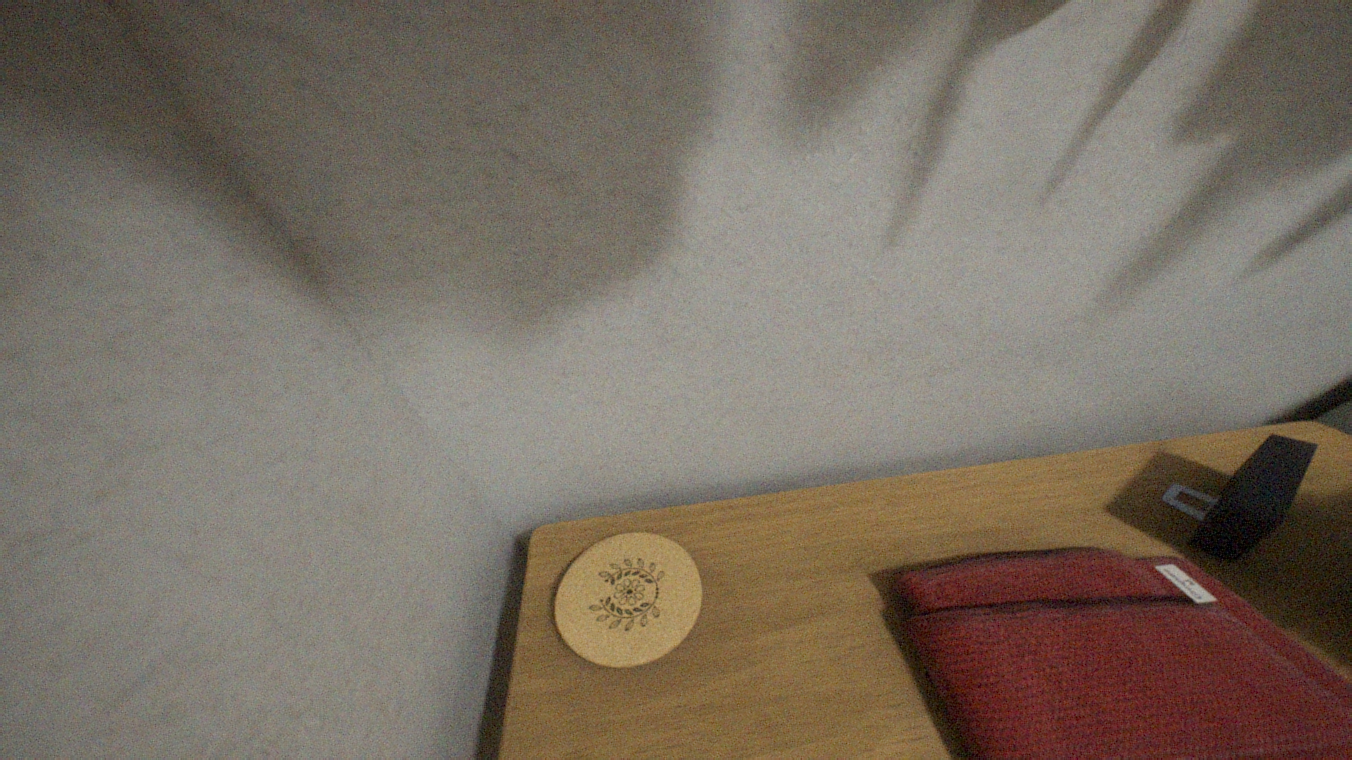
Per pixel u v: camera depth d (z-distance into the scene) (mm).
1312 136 236
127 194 123
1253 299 342
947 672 239
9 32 103
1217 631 262
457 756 257
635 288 231
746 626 281
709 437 350
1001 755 207
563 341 249
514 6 141
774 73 168
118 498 111
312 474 177
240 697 134
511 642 373
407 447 252
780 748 226
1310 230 293
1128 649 252
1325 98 220
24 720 89
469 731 276
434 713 239
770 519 358
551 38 149
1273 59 200
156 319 126
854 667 260
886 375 330
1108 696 231
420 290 210
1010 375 361
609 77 160
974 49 175
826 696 247
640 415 313
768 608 292
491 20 143
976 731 217
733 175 195
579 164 180
